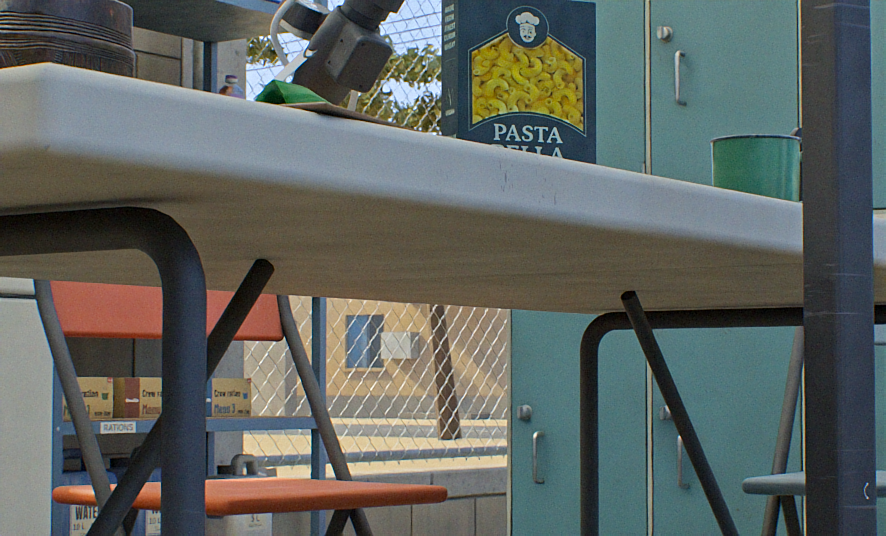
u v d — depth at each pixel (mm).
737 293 2147
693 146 4304
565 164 1261
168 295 1066
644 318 2095
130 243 1091
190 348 1063
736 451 4206
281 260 1605
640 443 4343
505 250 1489
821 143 1353
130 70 1539
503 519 7328
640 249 1477
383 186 1097
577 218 1271
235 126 994
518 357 4541
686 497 4270
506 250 1489
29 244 1134
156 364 5813
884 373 4021
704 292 2126
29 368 4391
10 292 4353
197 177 982
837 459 1330
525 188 1218
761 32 4222
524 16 1685
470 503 7150
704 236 1418
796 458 4125
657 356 2119
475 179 1173
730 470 4212
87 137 907
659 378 2134
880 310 2352
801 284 1964
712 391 4247
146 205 1127
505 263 1641
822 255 1348
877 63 4064
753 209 1483
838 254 1338
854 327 1341
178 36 5659
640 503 4335
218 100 986
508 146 1671
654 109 4365
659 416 4319
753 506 4177
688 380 4282
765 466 4165
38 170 948
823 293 1346
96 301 2568
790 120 4172
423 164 1129
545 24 1693
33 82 893
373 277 1847
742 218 1467
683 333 4295
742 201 1469
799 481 2719
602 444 4399
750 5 4240
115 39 1517
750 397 4193
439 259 1592
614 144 4420
